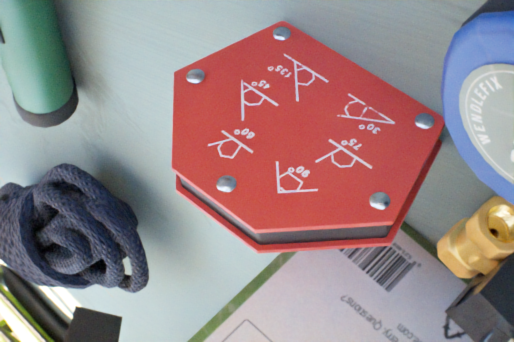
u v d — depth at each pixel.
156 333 0.864
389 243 0.340
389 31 0.348
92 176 0.635
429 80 0.349
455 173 0.375
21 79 0.552
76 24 0.550
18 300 1.171
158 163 0.594
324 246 0.340
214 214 0.351
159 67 0.506
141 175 0.630
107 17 0.513
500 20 0.249
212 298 0.686
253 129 0.357
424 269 0.414
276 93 0.368
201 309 0.721
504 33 0.247
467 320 0.355
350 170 0.343
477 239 0.346
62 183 0.713
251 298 0.400
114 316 0.077
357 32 0.362
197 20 0.445
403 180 0.340
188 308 0.744
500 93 0.263
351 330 0.396
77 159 0.707
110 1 0.498
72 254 0.683
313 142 0.352
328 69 0.374
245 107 0.364
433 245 0.421
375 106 0.362
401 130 0.354
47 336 1.128
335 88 0.368
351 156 0.347
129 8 0.488
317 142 0.352
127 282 0.675
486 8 0.257
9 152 0.835
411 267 0.414
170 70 0.499
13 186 0.788
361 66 0.375
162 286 0.756
